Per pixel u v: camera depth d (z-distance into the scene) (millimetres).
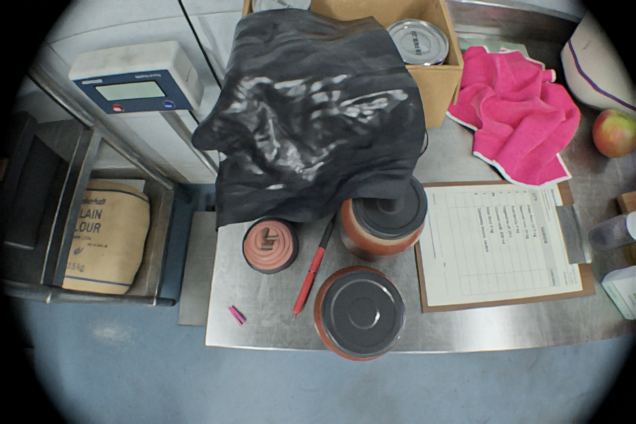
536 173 366
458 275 342
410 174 242
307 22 323
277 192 366
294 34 307
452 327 328
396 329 227
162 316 1154
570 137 384
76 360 1095
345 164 318
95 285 898
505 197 370
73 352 1105
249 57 299
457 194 372
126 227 971
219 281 349
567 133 379
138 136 866
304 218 331
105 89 501
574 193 374
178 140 891
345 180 298
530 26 435
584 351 1069
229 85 304
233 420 1034
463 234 356
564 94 381
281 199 358
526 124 373
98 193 982
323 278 348
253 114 318
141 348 1115
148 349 1114
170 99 542
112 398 1052
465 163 390
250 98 308
